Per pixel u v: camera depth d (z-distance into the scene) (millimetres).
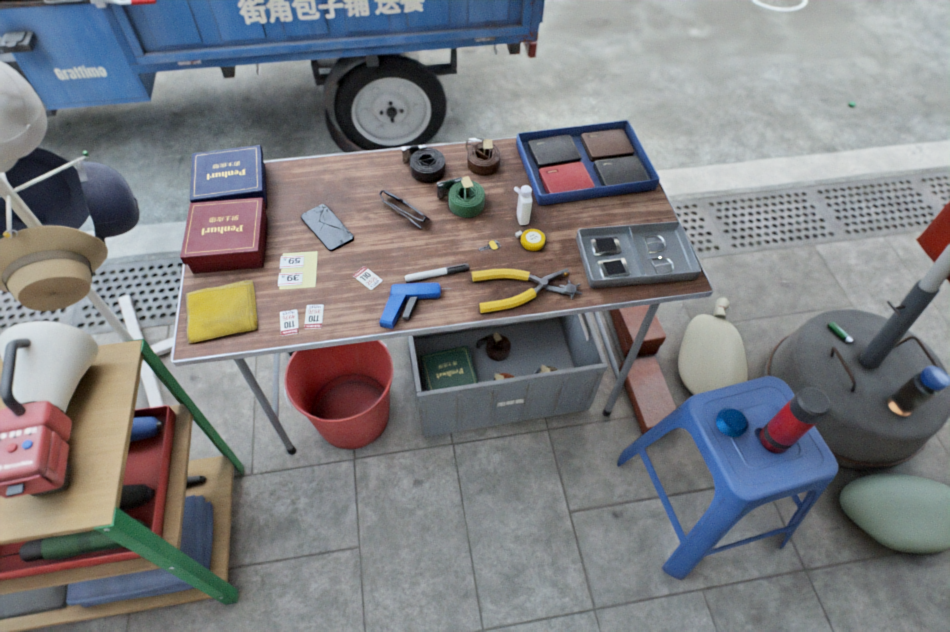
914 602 1625
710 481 1806
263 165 1449
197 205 1338
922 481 1734
